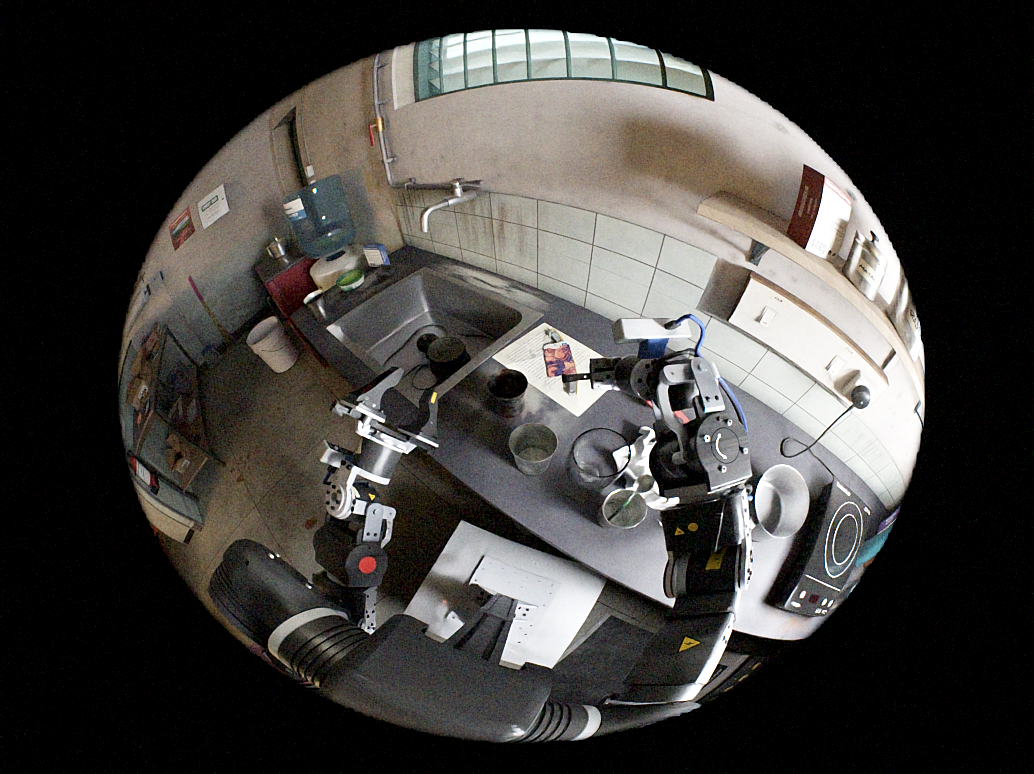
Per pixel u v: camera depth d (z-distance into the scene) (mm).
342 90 440
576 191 545
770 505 441
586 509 486
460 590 675
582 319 770
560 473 529
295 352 1843
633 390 341
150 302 881
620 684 653
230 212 1274
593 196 532
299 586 133
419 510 1260
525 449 557
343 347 739
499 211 702
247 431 1490
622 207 515
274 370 1770
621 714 65
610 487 508
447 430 587
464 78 414
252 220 1549
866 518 287
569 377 384
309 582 169
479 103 430
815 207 162
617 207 522
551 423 592
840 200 122
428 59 342
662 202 451
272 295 1188
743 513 194
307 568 1013
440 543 1166
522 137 484
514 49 277
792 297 376
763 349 515
